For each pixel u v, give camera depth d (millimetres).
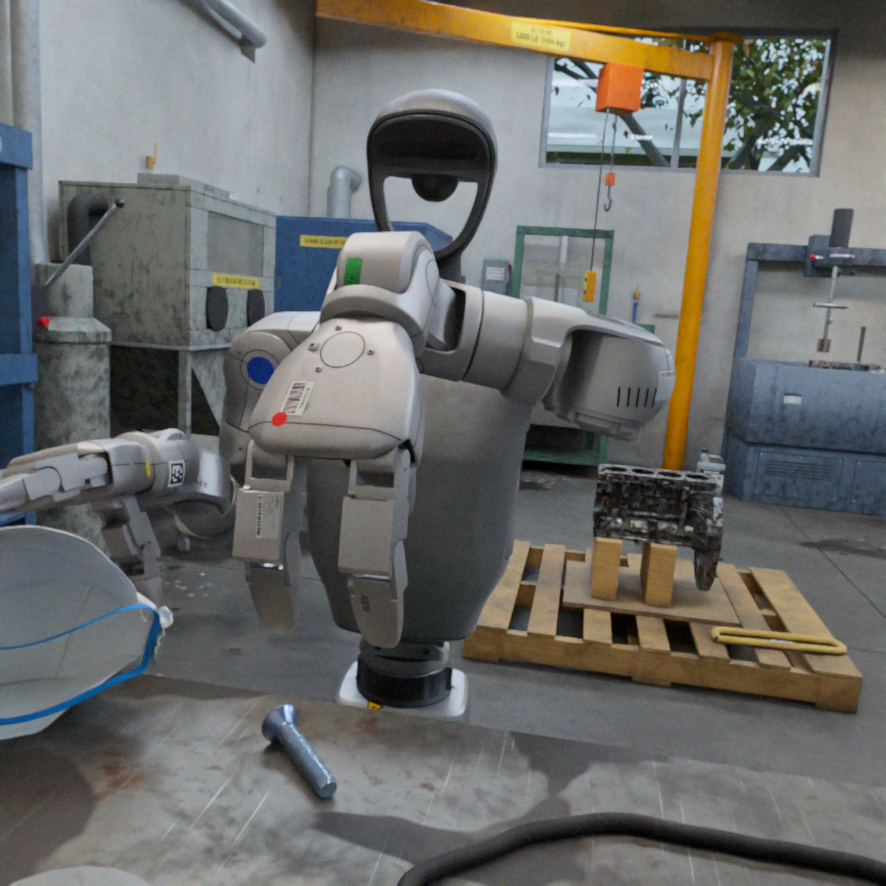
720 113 5414
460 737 490
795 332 5845
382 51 6059
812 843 411
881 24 5430
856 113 5544
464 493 686
